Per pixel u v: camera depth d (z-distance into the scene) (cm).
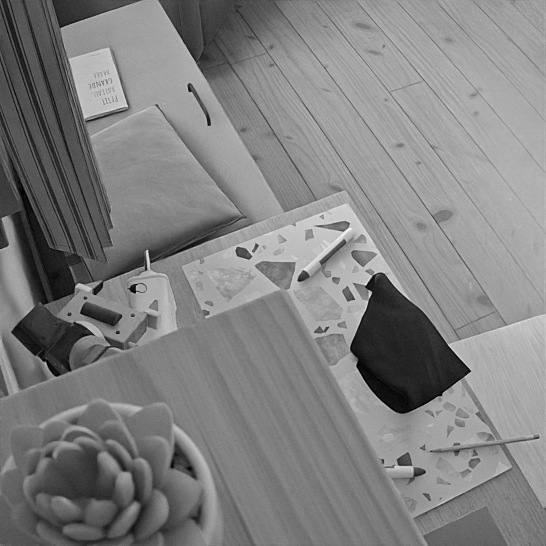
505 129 254.8
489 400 154.0
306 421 35.9
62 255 232.2
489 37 280.6
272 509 33.6
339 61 274.0
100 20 216.6
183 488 26.5
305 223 143.4
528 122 256.4
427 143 251.8
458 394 124.1
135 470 26.0
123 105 194.4
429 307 218.8
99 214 131.7
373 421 122.2
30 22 92.9
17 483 26.3
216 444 35.4
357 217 144.2
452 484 115.9
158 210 165.2
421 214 236.4
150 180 168.5
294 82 268.7
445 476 116.6
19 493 26.2
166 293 123.6
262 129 256.9
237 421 36.0
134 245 162.0
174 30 212.4
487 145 251.0
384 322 129.5
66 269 229.4
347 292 135.2
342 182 243.9
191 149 187.8
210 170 184.0
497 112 259.1
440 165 246.7
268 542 32.8
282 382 37.0
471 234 231.8
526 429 150.1
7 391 82.5
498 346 160.6
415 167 246.4
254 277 137.4
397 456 118.8
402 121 257.4
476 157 248.2
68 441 26.3
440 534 109.7
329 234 141.9
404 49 277.1
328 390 36.7
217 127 191.4
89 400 36.7
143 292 122.5
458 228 233.2
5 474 26.3
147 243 162.7
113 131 178.0
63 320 111.4
